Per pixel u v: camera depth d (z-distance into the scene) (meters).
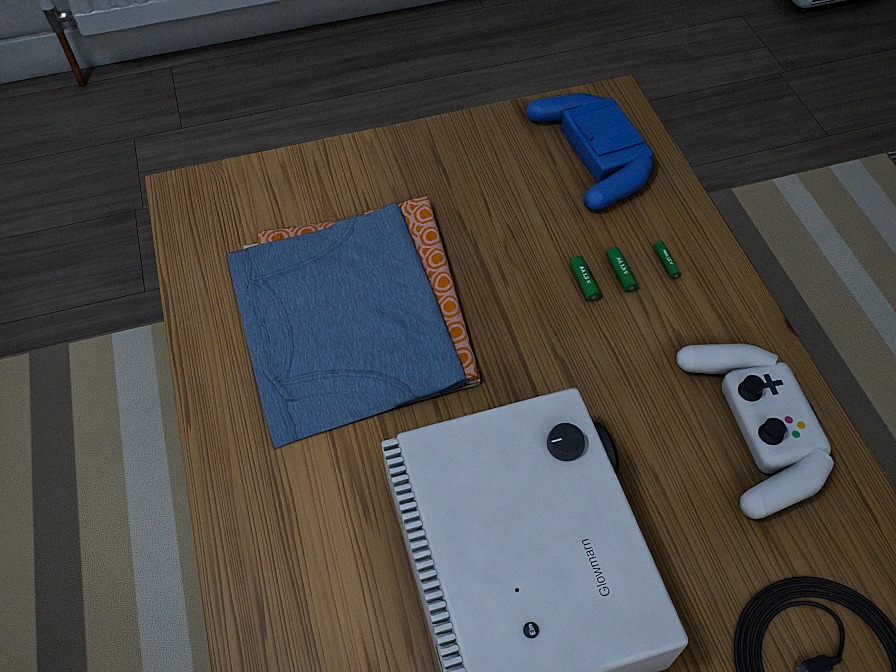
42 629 1.134
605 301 0.866
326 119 1.686
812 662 0.664
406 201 0.927
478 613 0.619
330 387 0.800
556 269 0.890
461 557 0.642
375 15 1.868
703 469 0.762
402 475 0.681
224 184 0.961
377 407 0.795
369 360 0.814
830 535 0.727
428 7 1.882
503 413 0.710
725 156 1.620
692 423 0.788
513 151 0.987
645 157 0.939
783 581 0.703
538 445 0.693
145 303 1.439
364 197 0.948
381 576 0.711
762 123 1.669
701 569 0.712
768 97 1.710
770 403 0.765
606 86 1.048
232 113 1.697
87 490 1.244
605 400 0.802
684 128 1.663
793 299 1.425
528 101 1.034
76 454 1.277
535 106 0.991
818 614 0.691
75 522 1.217
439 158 0.981
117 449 1.281
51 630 1.133
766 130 1.658
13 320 1.422
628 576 0.633
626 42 1.810
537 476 0.678
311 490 0.754
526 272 0.888
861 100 1.703
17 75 1.746
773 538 0.726
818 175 1.582
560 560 0.640
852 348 1.370
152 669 1.105
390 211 0.909
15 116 1.698
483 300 0.868
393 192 0.952
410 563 0.717
